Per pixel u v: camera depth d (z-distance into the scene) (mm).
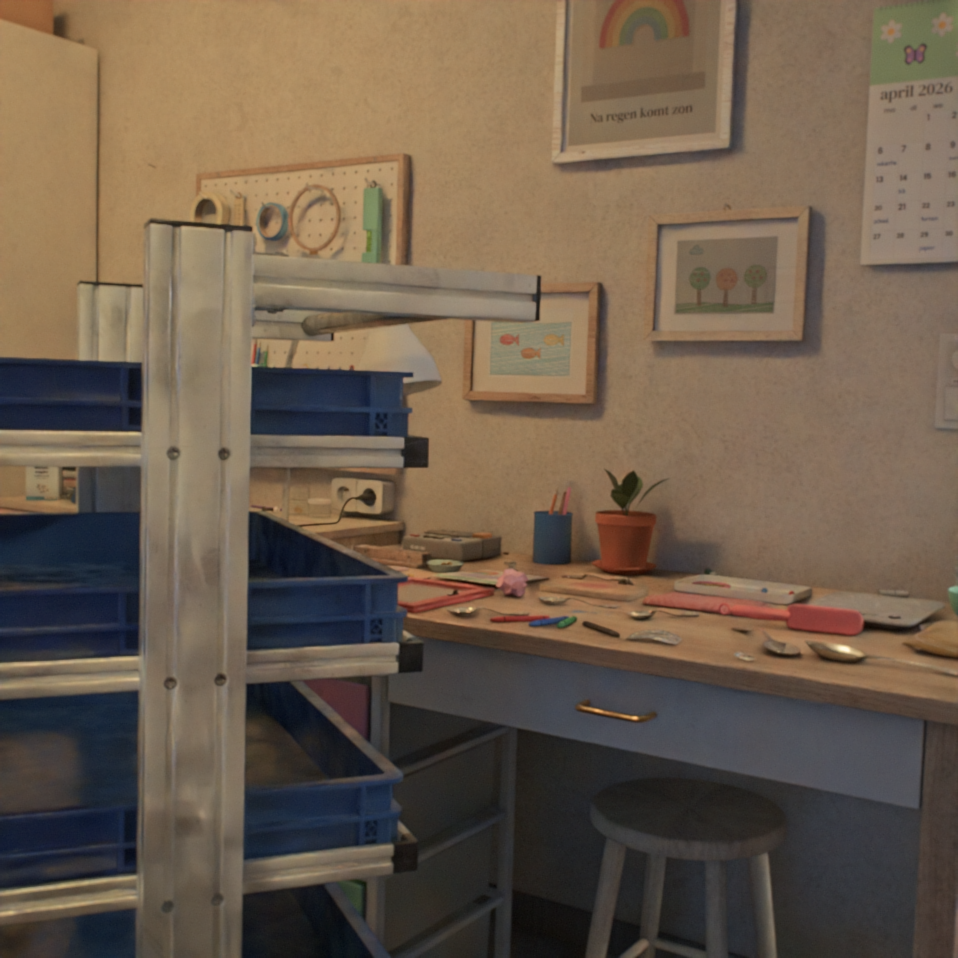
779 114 2114
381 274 1011
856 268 2054
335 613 1082
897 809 2057
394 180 2539
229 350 973
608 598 1913
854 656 1487
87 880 1001
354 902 1860
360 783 1093
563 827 2414
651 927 2018
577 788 2393
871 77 2013
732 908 2227
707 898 1757
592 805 1876
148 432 948
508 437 2443
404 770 1888
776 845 1780
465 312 1043
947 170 1955
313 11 2667
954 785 1354
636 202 2268
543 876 2445
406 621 1727
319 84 2667
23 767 1305
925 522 2011
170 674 977
